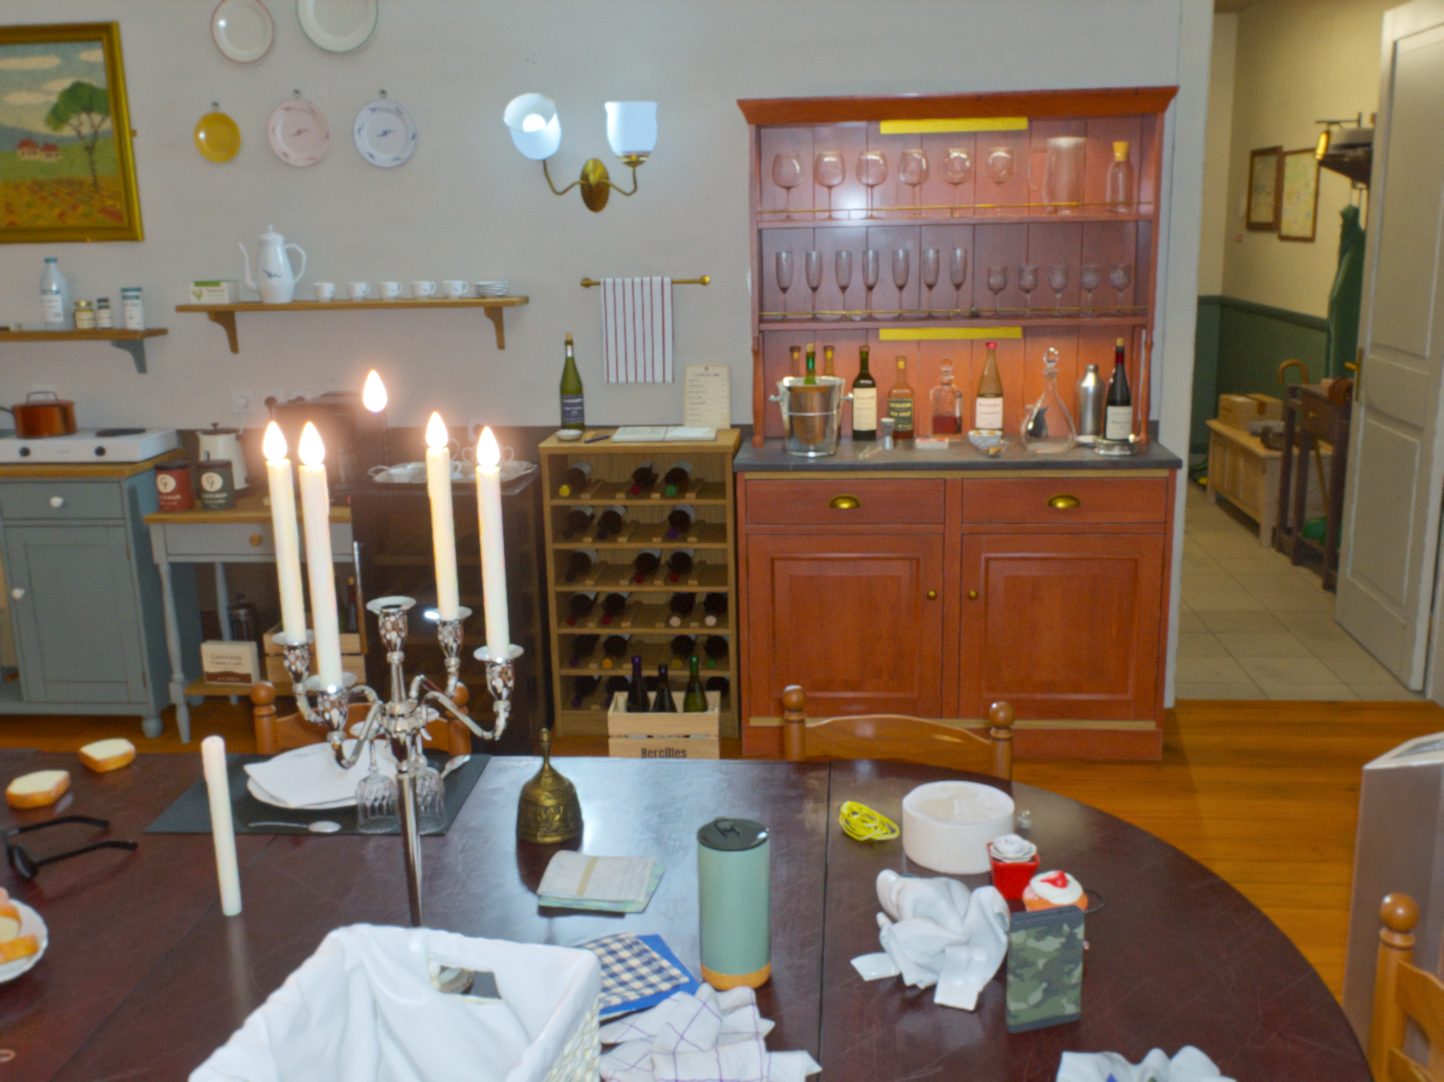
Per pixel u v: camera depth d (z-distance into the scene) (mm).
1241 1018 1503
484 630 4271
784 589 4151
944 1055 1450
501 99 4346
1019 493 4017
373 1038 1303
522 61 4314
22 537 4402
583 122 4341
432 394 4589
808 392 4037
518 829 1982
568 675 4572
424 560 4159
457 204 4435
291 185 4468
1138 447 4138
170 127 4458
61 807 2126
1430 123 4561
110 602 4435
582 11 4263
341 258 4509
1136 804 3867
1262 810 3810
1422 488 4594
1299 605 5744
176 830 2030
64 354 4669
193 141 4462
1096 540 4029
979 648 4136
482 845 1963
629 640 4554
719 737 4260
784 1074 1415
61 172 4515
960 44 4189
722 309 4439
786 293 4377
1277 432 6788
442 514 1593
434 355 4557
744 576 4148
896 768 2201
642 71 4289
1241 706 4603
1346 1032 1474
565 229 4423
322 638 1378
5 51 4440
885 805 2065
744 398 4500
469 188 4420
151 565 4484
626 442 4258
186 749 4439
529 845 1960
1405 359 4791
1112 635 4092
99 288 4604
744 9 4220
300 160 4430
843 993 1569
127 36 4403
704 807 2073
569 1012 1178
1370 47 6297
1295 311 7361
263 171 4465
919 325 4157
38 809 2121
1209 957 1627
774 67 4252
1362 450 5229
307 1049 1221
